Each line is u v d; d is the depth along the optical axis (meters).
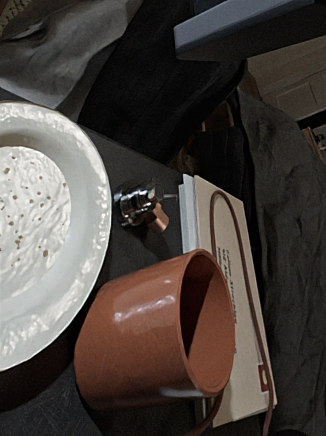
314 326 1.179
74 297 0.234
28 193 0.249
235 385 0.335
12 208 0.235
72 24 0.567
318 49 4.367
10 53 0.556
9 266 0.217
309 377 1.066
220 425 0.318
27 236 0.235
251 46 0.067
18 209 0.238
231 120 1.750
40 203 0.254
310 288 1.247
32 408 0.196
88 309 0.246
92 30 0.585
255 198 1.396
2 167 0.241
